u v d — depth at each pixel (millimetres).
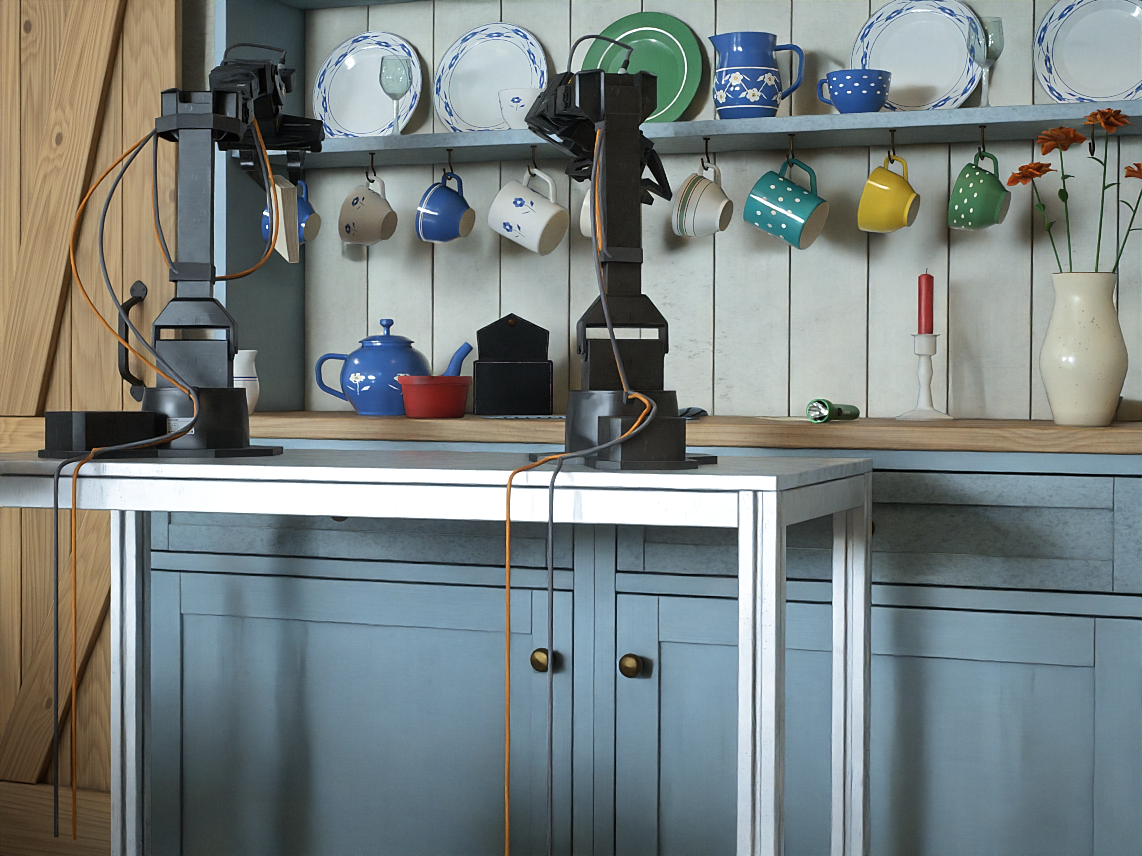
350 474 2324
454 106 3422
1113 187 3030
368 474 2317
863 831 2594
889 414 3170
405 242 3497
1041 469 2637
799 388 3226
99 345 3678
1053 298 3068
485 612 2955
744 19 3251
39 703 3727
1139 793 2596
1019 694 2661
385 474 2310
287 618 3086
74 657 2397
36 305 3714
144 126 3626
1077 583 2622
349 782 3056
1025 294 3084
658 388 2466
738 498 2185
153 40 3614
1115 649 2605
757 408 3254
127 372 3601
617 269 2463
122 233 3654
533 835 2931
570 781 2907
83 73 3658
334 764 3066
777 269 3237
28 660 3762
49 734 3718
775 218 3000
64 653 3699
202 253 2645
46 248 3702
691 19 3287
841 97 3001
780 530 2193
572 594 2902
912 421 2960
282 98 3037
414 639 3009
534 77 3370
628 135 2473
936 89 3103
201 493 2386
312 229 3353
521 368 3288
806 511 2300
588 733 2894
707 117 3279
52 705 3714
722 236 3272
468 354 3454
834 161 3197
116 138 3654
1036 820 2655
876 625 2727
